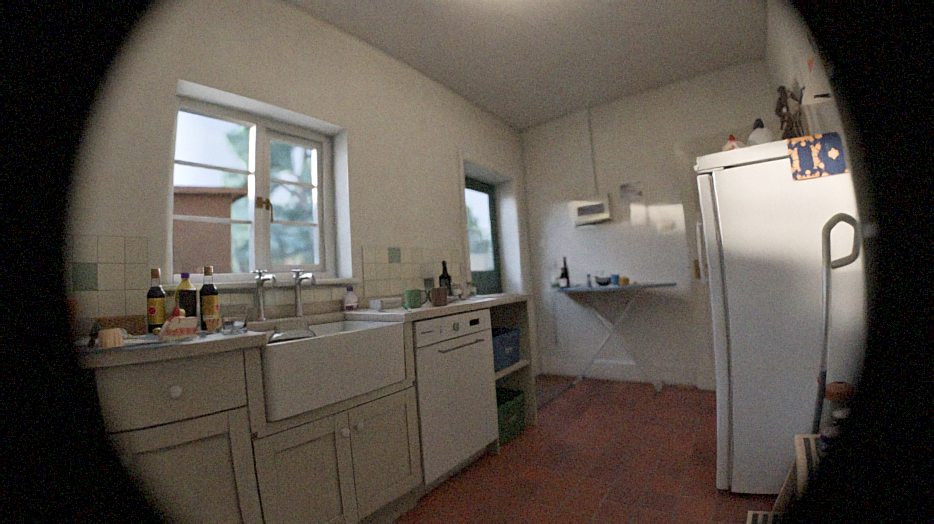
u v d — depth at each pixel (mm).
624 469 1701
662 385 2885
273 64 1740
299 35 1869
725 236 1376
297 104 1841
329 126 2043
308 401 1145
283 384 1085
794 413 1193
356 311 1837
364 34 2175
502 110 3402
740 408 1318
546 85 2983
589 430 2216
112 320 1007
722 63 2642
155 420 803
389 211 2294
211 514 870
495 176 3528
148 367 812
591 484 1605
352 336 1307
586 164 3408
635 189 3164
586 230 3440
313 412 1170
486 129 3344
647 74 2839
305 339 1161
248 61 1633
